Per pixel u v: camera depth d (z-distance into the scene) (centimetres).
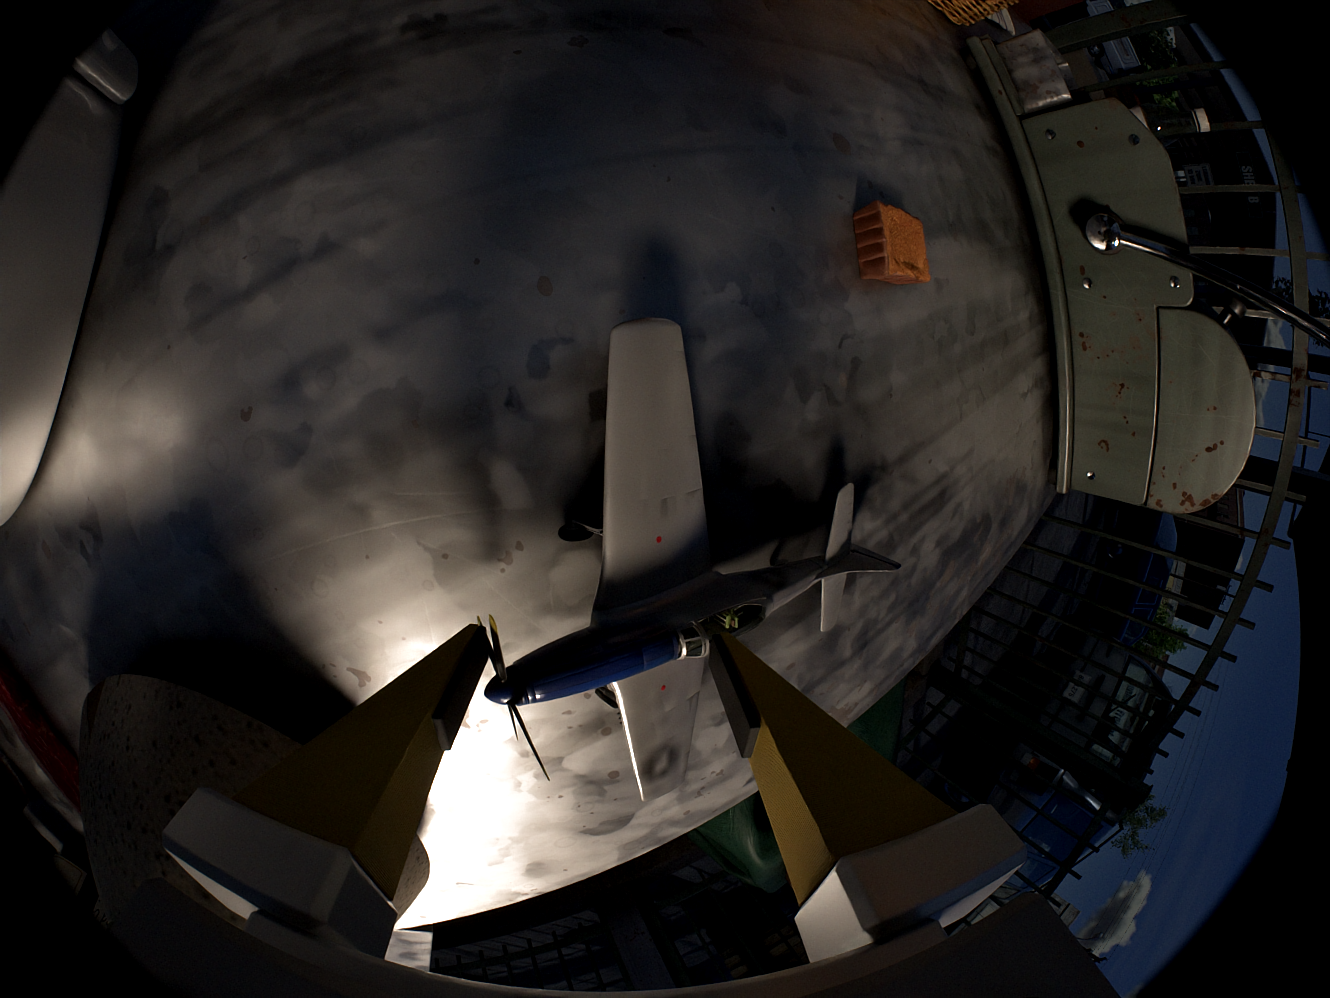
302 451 8.1
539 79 8.0
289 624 8.6
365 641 9.5
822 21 10.3
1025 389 20.7
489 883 12.9
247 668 8.1
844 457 14.5
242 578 7.8
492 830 12.3
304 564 8.6
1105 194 12.2
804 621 15.5
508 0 6.7
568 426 10.6
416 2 5.7
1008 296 18.2
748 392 12.4
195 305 6.0
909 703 156.3
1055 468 24.4
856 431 14.5
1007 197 17.3
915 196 13.8
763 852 69.8
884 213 11.4
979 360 17.5
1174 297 10.9
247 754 6.1
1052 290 19.0
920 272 12.5
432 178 7.9
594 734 13.0
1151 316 13.1
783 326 12.4
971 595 22.2
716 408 12.1
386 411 8.8
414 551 9.7
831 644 16.6
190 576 7.1
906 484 16.4
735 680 7.6
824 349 13.2
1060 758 88.7
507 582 10.8
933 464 17.0
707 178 10.5
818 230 12.2
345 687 9.4
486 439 9.9
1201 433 11.8
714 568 13.2
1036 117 13.2
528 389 10.0
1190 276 9.2
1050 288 19.1
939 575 19.4
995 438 19.5
